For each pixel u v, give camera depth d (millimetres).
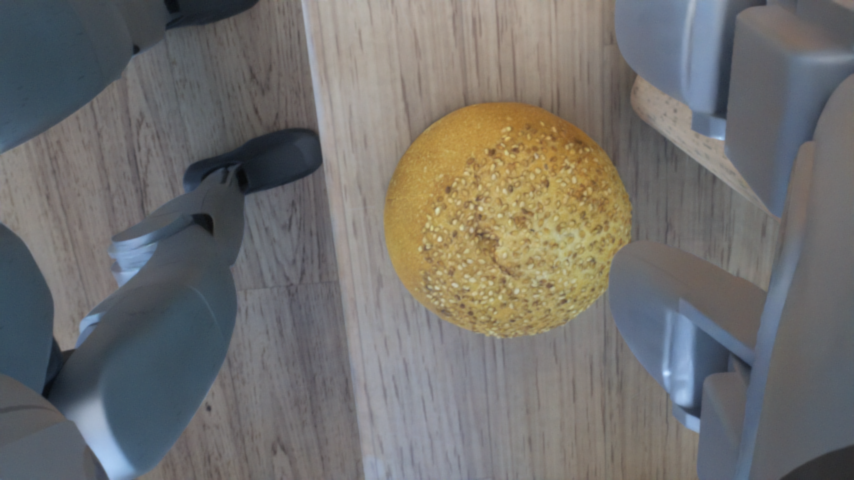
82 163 1173
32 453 77
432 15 245
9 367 455
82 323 646
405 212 241
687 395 154
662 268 160
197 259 719
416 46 248
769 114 96
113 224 1207
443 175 235
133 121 1155
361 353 284
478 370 289
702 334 148
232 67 1136
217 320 672
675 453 305
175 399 588
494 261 236
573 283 241
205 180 1099
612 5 247
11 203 1188
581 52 251
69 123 1152
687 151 208
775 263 56
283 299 1263
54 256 1219
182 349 608
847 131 58
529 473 305
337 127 255
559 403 295
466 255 235
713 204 271
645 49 138
